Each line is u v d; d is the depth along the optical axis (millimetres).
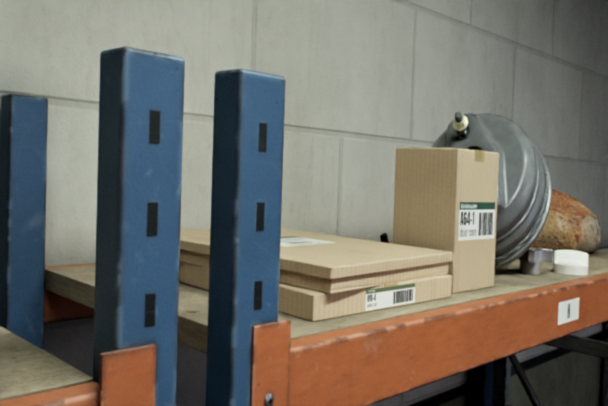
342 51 1353
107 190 444
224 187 514
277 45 1222
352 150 1390
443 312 738
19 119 835
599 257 1366
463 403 1769
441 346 726
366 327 648
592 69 2303
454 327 744
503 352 832
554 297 935
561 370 2228
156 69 447
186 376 1107
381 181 1467
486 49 1771
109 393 430
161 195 455
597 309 1057
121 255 435
